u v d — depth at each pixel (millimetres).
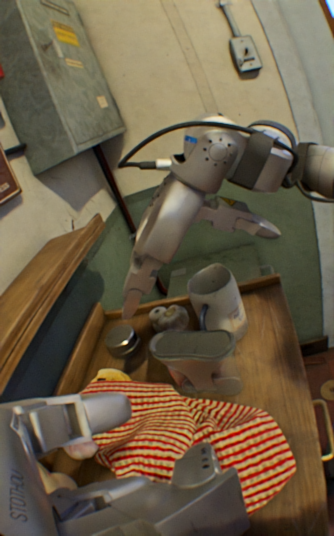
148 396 407
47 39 458
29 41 397
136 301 309
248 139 232
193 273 992
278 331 468
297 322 1221
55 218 598
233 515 58
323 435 912
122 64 767
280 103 784
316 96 785
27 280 407
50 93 457
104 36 716
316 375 1187
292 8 630
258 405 361
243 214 281
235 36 678
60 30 516
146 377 482
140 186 979
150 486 67
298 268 1079
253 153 229
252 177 242
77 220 685
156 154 917
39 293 320
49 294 338
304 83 730
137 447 284
